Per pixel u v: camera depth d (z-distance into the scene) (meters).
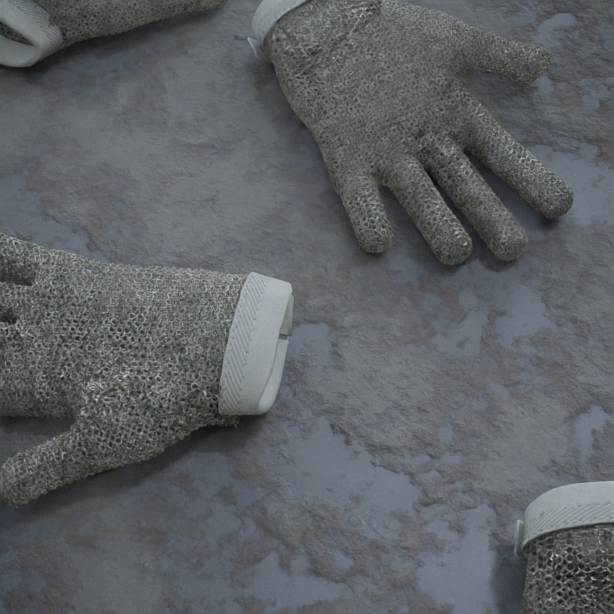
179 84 0.799
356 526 0.622
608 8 0.832
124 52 0.817
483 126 0.764
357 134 0.770
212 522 0.624
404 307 0.697
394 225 0.730
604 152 0.759
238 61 0.810
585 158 0.757
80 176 0.757
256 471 0.640
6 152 0.769
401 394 0.665
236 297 0.647
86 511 0.629
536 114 0.778
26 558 0.615
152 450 0.634
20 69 0.810
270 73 0.803
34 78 0.805
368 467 0.640
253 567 0.610
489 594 0.600
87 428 0.621
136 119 0.783
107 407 0.624
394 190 0.736
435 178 0.738
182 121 0.781
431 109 0.783
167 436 0.623
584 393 0.663
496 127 0.745
